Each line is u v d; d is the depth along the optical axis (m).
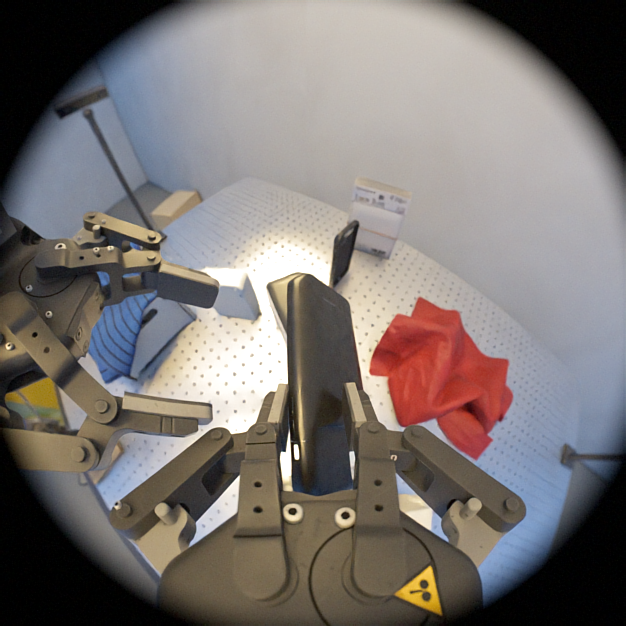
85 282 0.060
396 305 0.459
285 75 0.469
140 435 0.288
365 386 0.371
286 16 0.269
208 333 0.410
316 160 0.734
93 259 0.063
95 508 0.506
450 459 0.057
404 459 0.071
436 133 0.410
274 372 0.379
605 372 0.364
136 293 0.095
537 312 0.535
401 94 0.372
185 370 0.367
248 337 0.410
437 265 0.529
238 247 0.535
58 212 1.323
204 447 0.065
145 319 0.345
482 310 0.463
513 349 0.408
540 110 0.187
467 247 0.610
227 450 0.069
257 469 0.054
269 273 0.490
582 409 0.517
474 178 0.435
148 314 0.350
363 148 0.586
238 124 0.766
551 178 0.271
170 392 0.342
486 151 0.355
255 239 0.548
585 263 0.309
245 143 0.852
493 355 0.401
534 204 0.351
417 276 0.504
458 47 0.192
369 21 0.226
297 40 0.337
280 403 0.100
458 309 0.461
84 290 0.058
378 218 0.428
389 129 0.483
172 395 0.339
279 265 0.503
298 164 0.800
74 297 0.053
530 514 0.196
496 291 0.630
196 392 0.348
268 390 0.362
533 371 0.375
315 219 0.597
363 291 0.474
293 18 0.272
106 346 0.251
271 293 0.349
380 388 0.369
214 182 1.303
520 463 0.266
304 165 0.787
